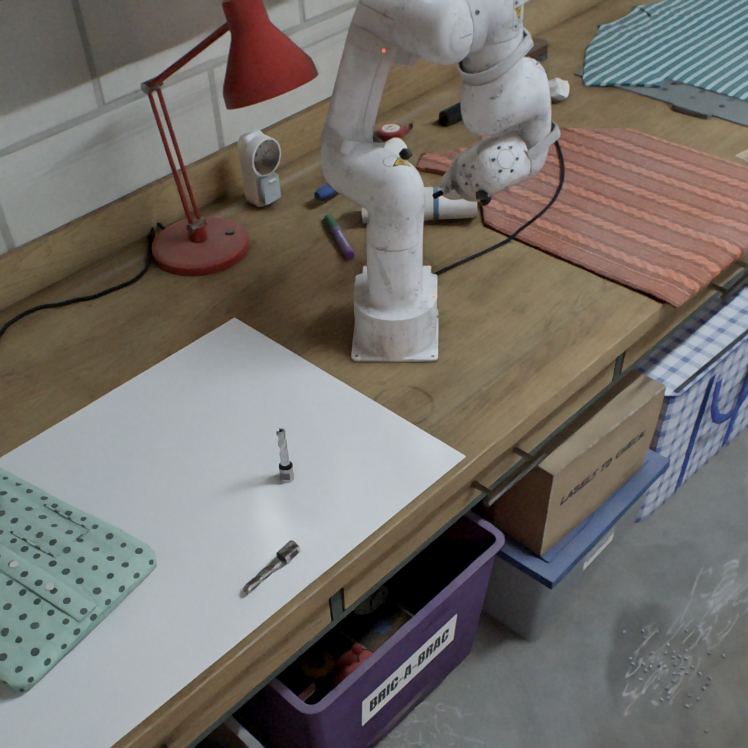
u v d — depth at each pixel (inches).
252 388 52.11
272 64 46.48
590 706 76.57
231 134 66.35
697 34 82.62
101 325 57.21
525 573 73.11
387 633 77.53
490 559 66.63
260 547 43.91
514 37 45.23
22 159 55.74
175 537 44.64
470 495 52.42
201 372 53.35
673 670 78.51
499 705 77.08
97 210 60.83
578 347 53.22
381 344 52.42
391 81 74.31
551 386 50.97
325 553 43.44
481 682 78.69
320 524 44.72
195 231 61.11
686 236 60.02
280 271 60.33
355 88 47.28
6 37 51.47
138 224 63.29
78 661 39.97
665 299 55.57
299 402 51.06
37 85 54.12
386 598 80.06
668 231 60.56
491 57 45.58
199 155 65.23
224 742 59.17
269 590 42.10
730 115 71.85
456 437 48.55
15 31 51.66
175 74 60.50
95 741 37.25
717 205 62.47
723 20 84.52
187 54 51.12
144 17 56.89
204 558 43.62
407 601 79.39
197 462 48.18
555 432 57.06
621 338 53.64
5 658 38.96
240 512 45.55
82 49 55.03
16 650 39.19
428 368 52.62
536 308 56.04
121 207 61.59
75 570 41.80
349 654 68.48
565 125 72.50
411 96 76.94
